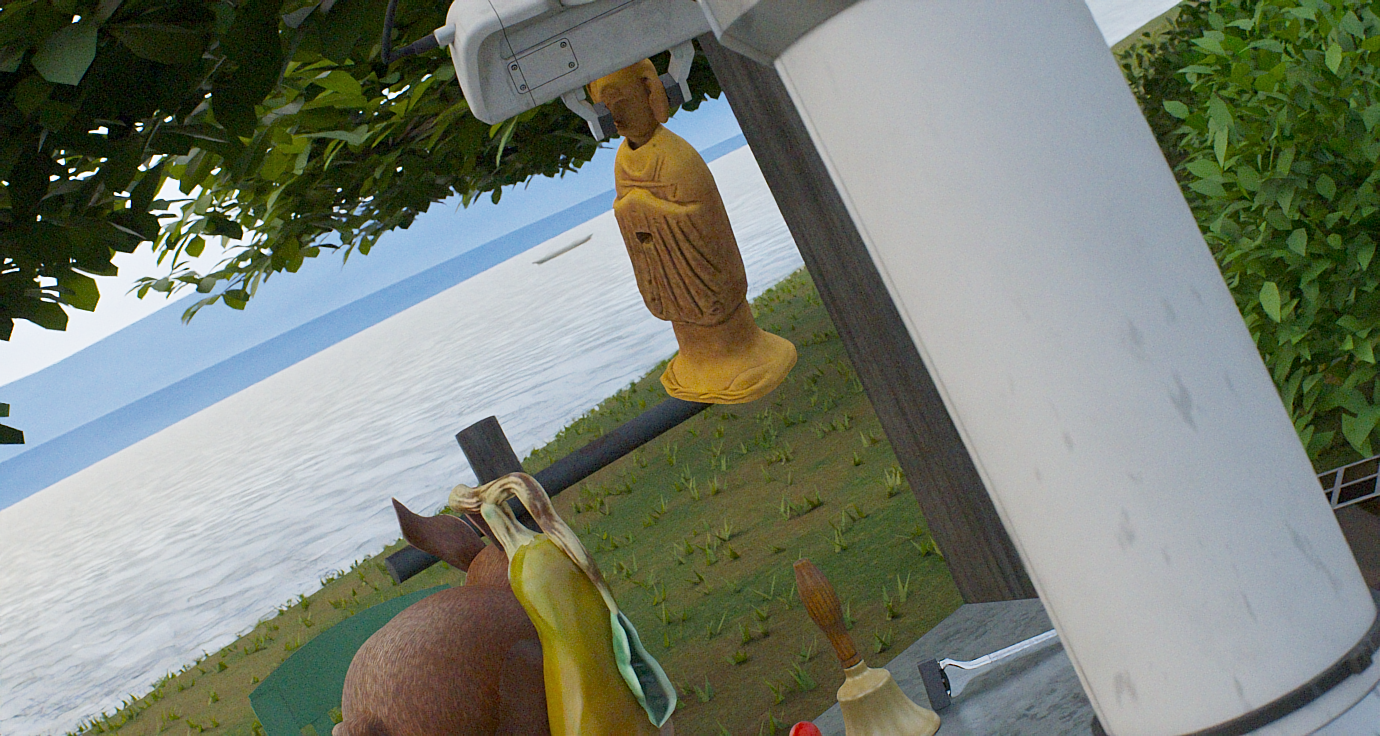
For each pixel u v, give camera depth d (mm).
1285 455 477
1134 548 468
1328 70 3569
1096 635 484
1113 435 464
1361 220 3376
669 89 1094
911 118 467
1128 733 491
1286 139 3649
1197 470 463
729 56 2798
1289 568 467
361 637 2506
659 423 2979
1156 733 481
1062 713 1184
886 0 463
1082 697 1194
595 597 1010
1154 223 470
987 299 470
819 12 469
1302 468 482
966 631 1449
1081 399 465
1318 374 3397
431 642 1027
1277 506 469
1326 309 3513
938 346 490
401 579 2747
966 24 461
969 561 2887
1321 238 3424
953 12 461
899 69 465
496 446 2894
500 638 1054
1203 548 463
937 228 472
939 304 481
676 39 1066
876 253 499
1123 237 464
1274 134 3400
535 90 1051
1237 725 463
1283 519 469
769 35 483
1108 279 462
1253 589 464
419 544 1168
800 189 2810
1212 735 466
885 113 471
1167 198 477
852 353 2879
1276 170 3517
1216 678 466
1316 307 3497
